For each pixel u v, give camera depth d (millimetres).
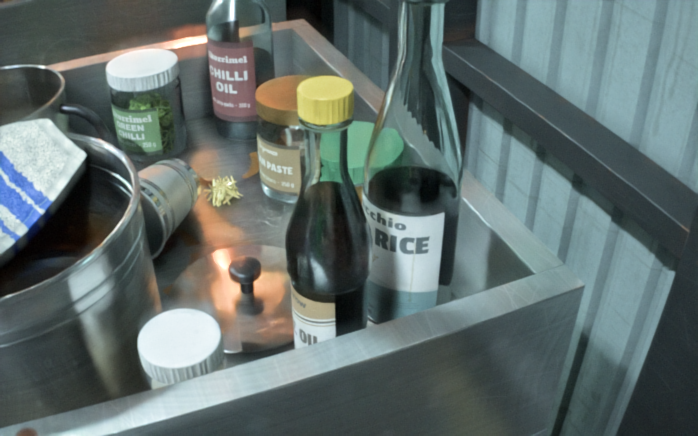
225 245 650
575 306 470
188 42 807
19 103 728
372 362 412
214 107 797
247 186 731
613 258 968
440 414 471
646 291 902
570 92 957
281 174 680
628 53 830
